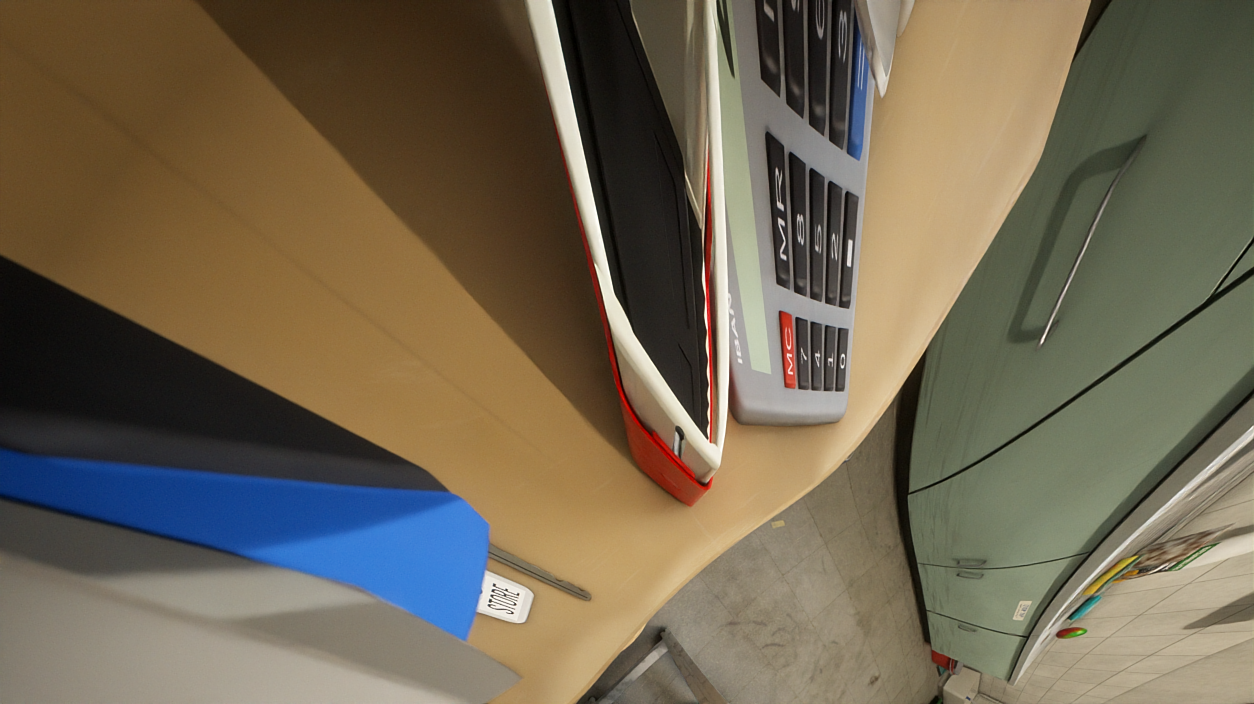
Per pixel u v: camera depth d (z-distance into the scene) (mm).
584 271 166
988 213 284
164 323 144
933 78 235
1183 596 1349
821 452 255
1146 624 1447
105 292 142
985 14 245
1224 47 680
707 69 120
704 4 119
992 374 840
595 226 111
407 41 150
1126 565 1038
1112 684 1719
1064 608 1080
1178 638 1455
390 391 153
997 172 278
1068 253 758
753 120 179
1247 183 691
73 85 138
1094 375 780
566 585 186
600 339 170
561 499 173
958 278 286
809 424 237
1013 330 808
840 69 196
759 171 183
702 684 487
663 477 170
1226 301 719
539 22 107
